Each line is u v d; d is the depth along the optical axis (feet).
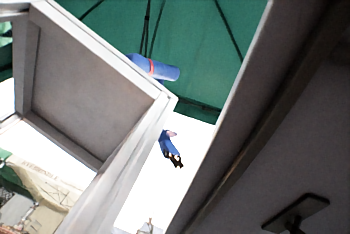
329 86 0.839
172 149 3.110
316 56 0.699
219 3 5.997
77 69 1.385
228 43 6.248
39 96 1.719
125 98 1.429
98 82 1.406
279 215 1.552
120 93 1.413
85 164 1.996
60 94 1.611
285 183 1.317
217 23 6.143
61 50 1.317
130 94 1.232
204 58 6.402
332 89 0.843
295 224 1.439
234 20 5.857
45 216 20.909
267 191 1.424
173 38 6.315
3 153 15.994
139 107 1.445
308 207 1.359
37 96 1.728
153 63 2.704
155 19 6.258
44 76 1.532
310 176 1.212
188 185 1.699
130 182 0.778
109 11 6.551
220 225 1.979
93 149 1.988
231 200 1.622
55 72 1.468
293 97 0.829
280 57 0.832
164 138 3.425
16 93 1.596
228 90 6.661
